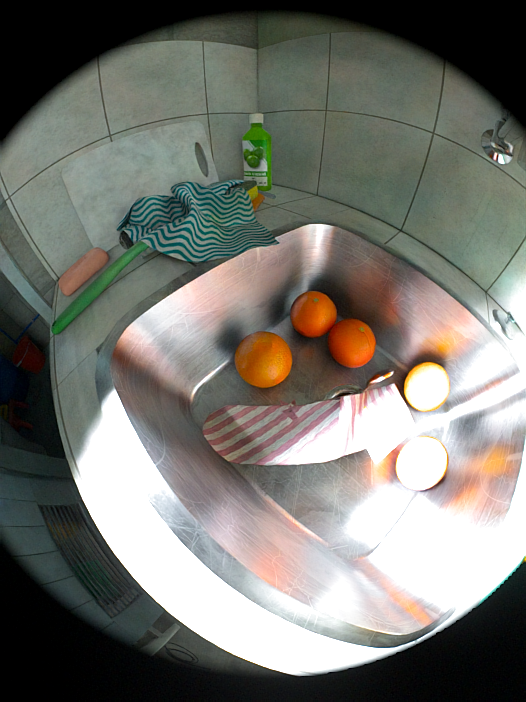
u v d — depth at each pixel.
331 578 0.084
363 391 0.281
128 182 0.202
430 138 0.114
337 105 0.159
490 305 0.180
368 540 0.157
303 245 0.272
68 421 0.100
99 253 0.195
